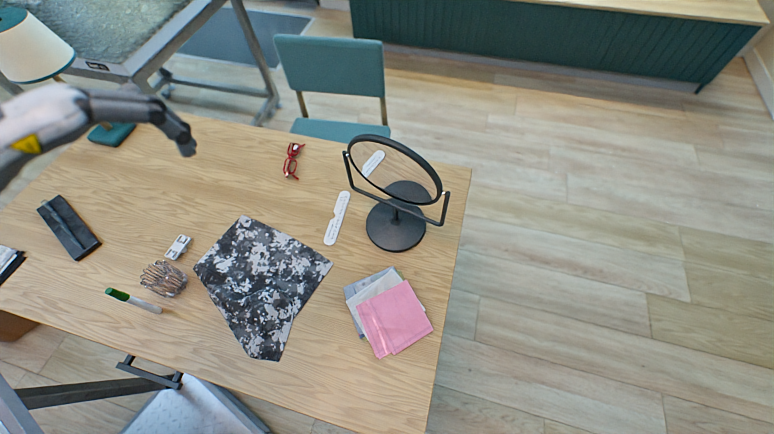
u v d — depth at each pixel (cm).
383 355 63.2
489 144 191.4
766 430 115.8
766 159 179.3
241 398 126.2
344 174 87.2
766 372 125.3
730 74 217.6
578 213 165.0
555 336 134.5
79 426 123.0
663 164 179.7
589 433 117.0
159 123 27.8
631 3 179.9
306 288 70.6
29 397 73.0
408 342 64.0
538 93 213.6
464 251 155.9
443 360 131.1
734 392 122.2
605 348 131.5
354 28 232.6
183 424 109.2
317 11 277.1
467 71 228.0
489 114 204.7
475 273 149.9
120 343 66.0
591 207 166.6
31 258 76.8
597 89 213.9
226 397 113.6
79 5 132.5
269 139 94.9
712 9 174.2
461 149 190.0
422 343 64.2
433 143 193.2
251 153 92.2
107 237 79.2
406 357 62.9
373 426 57.2
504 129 197.4
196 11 135.9
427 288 70.0
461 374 128.2
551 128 196.7
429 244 75.5
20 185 186.1
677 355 129.4
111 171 90.3
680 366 127.3
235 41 256.0
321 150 92.0
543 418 119.7
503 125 199.2
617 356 129.9
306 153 91.6
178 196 85.0
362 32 233.5
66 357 136.1
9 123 21.5
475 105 209.4
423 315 65.5
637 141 189.1
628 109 203.2
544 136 193.4
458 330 136.9
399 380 60.9
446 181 84.9
